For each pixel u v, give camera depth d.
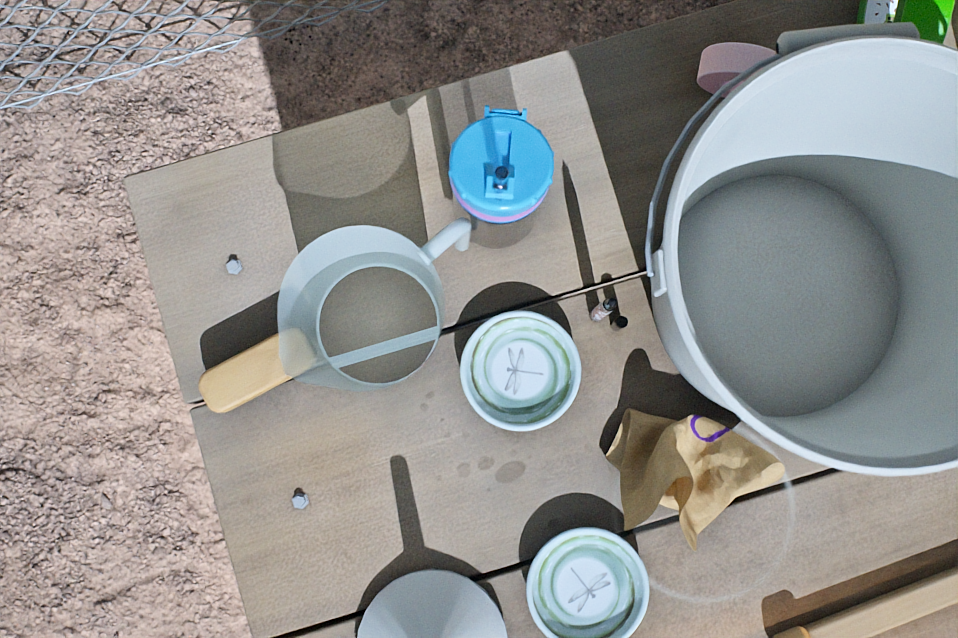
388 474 0.918
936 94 0.738
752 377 0.924
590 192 0.942
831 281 0.932
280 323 0.792
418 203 0.940
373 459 0.919
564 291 0.935
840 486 0.920
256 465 0.918
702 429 0.888
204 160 0.942
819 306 0.930
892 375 0.888
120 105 1.661
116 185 1.649
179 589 1.594
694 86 0.951
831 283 0.932
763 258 0.933
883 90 0.755
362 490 0.917
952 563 0.914
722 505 0.871
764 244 0.934
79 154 1.653
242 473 0.918
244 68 1.667
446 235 0.799
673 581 0.911
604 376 0.927
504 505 0.916
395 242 0.829
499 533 0.914
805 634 0.882
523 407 0.914
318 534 0.913
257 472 0.918
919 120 0.777
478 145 0.771
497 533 0.914
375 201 0.940
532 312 0.908
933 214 0.851
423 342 0.929
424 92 0.949
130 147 1.655
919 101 0.754
